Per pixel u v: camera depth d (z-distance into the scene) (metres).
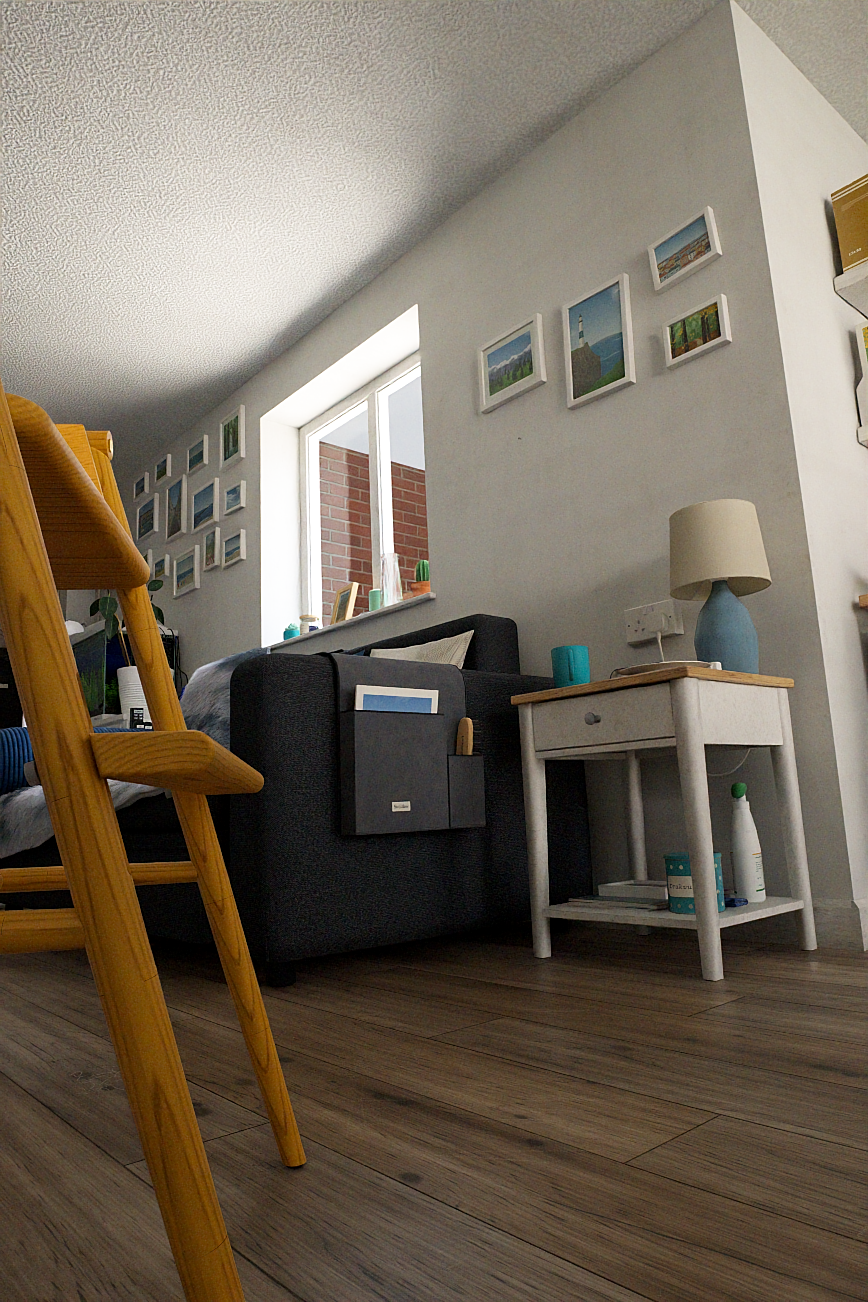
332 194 2.756
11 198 2.693
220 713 2.943
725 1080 0.955
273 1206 0.697
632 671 1.685
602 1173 0.732
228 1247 0.395
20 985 1.703
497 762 1.954
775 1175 0.709
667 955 1.728
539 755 1.819
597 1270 0.579
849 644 1.887
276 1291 0.570
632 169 2.300
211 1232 0.389
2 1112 0.950
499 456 2.601
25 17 2.075
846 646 1.875
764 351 1.955
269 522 3.741
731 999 1.331
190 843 0.807
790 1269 0.566
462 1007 1.369
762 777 1.870
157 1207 0.703
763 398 1.947
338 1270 0.594
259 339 3.591
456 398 2.781
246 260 3.069
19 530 0.435
